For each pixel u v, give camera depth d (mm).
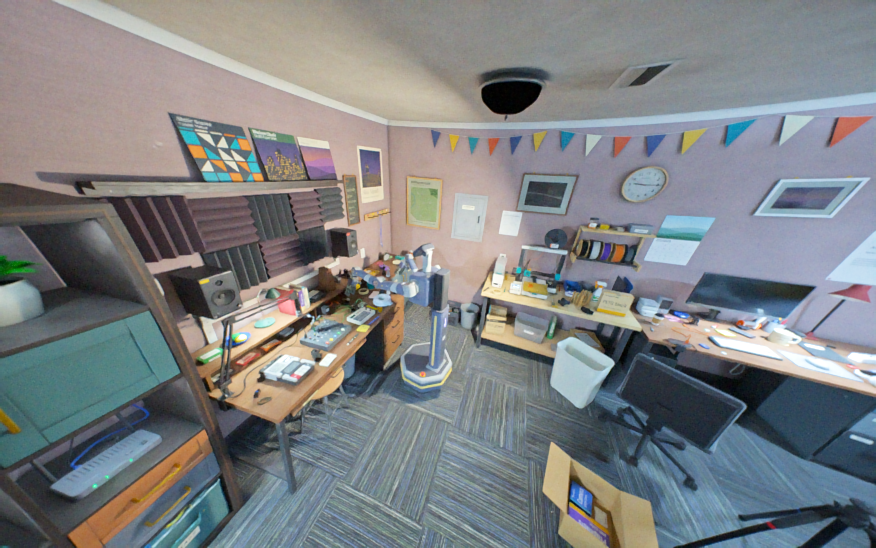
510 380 2635
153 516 1300
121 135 1246
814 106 2052
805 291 2270
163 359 1148
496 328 2970
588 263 2840
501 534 1632
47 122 1112
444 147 2875
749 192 2284
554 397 2502
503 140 2657
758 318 2525
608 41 934
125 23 1225
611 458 2076
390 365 2705
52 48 1110
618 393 2062
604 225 2544
